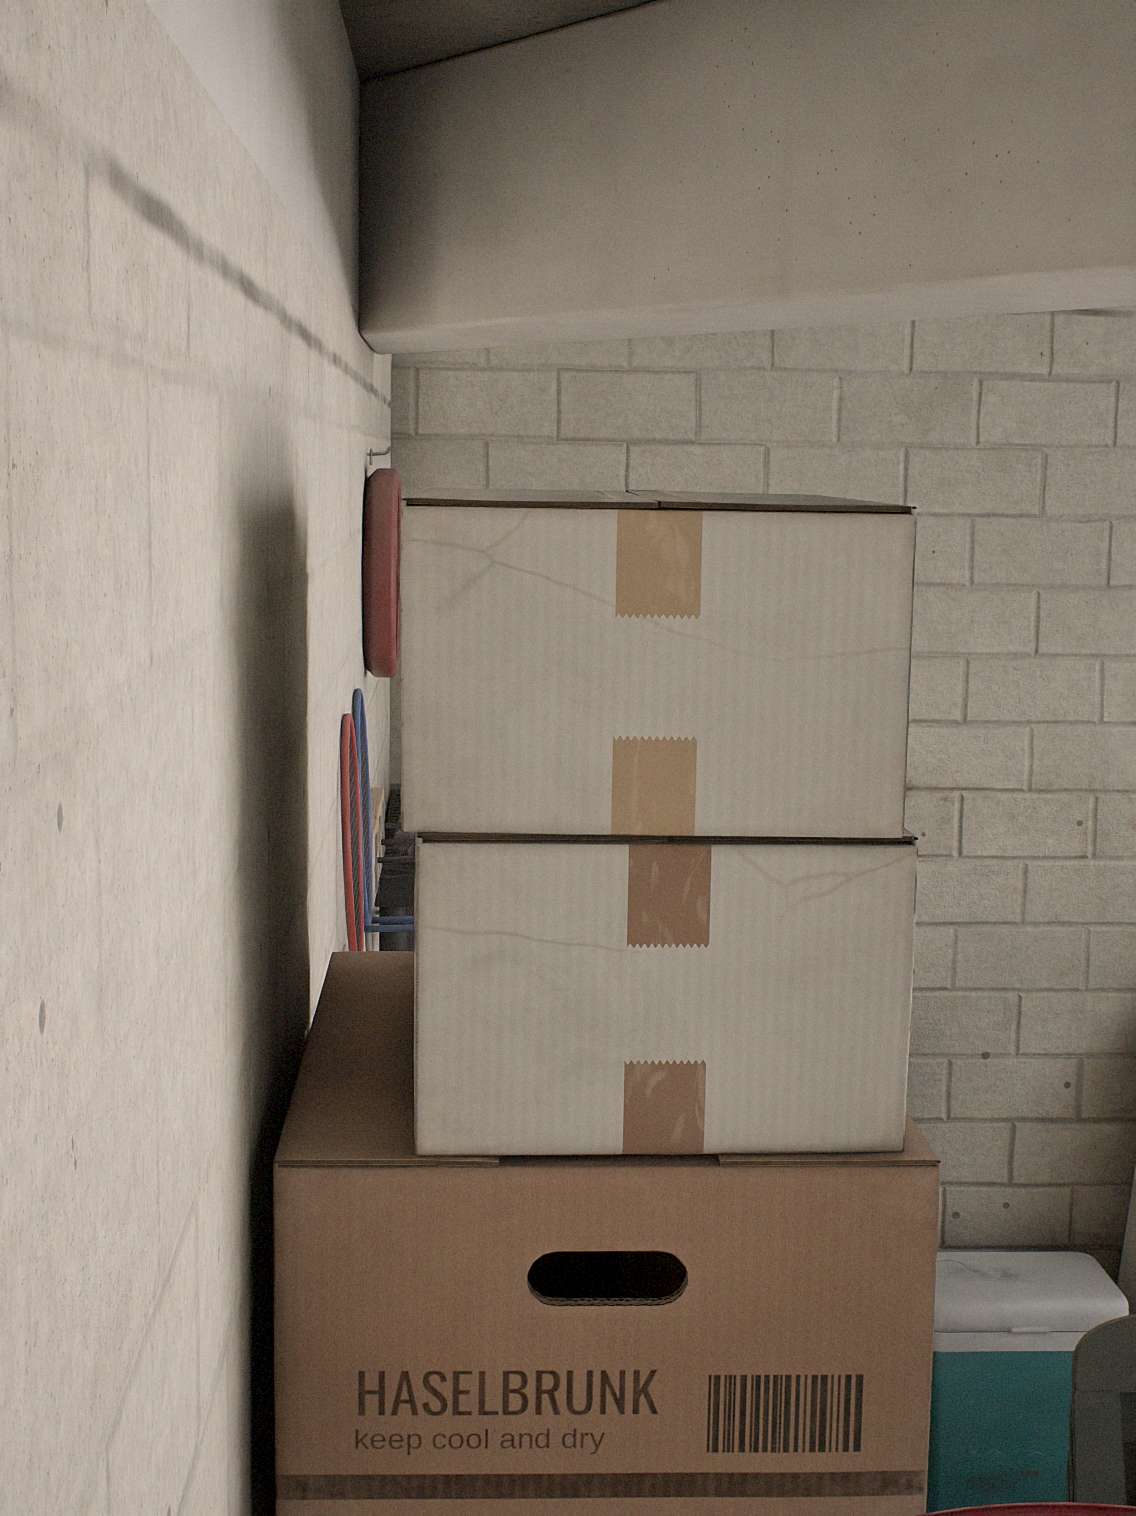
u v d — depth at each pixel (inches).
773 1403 48.73
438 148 90.18
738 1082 47.96
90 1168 26.89
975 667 149.40
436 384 144.49
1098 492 148.09
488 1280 47.95
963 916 151.97
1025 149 63.19
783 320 82.03
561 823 46.85
